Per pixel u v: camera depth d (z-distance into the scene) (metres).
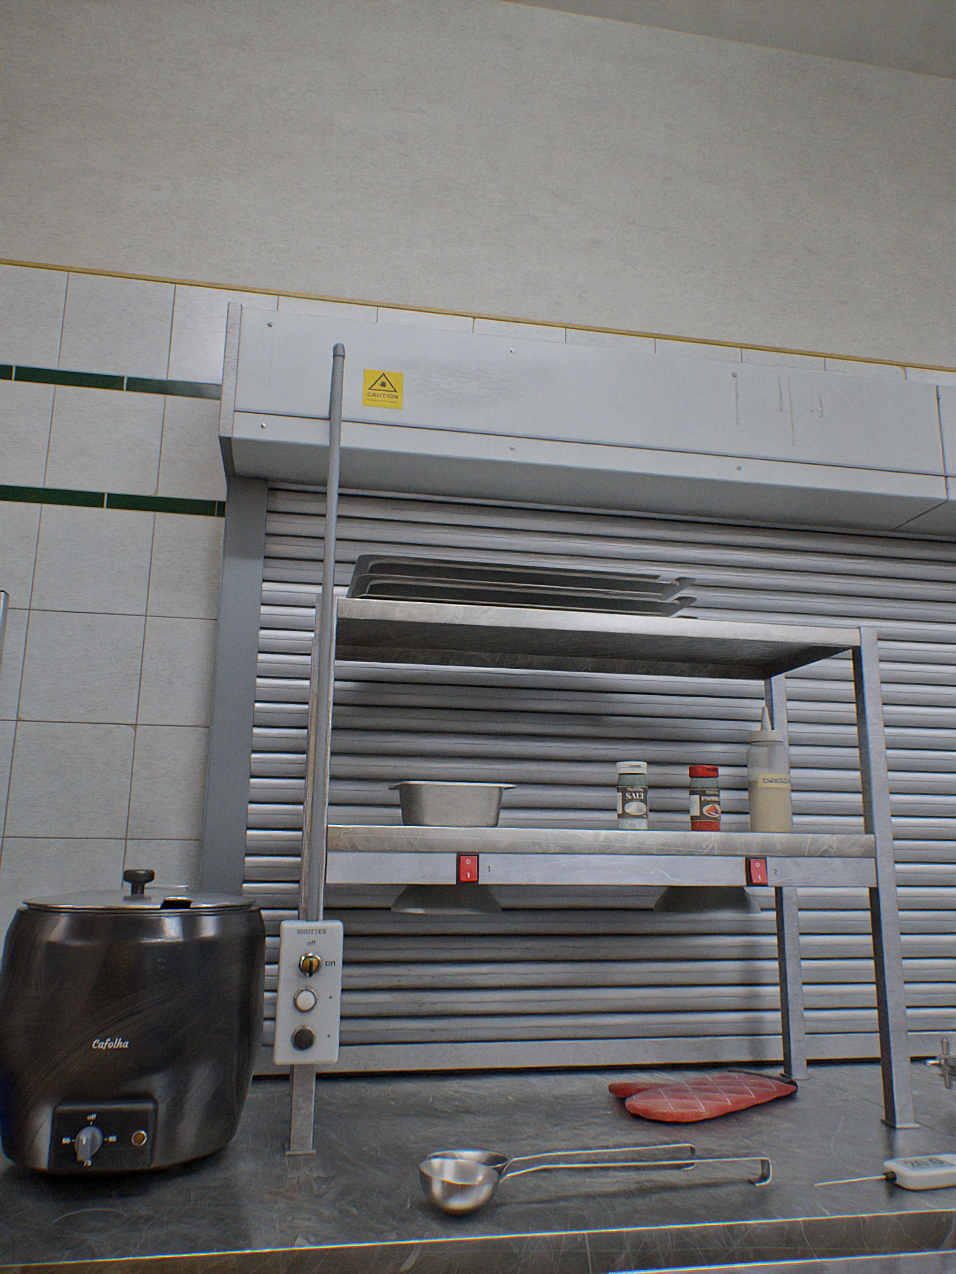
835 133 2.318
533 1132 1.332
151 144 1.979
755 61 2.318
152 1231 0.972
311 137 2.051
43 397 1.820
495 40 2.191
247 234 1.977
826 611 1.992
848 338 2.201
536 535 1.905
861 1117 1.430
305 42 2.097
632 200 2.169
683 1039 1.750
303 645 1.774
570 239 2.118
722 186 2.224
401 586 1.442
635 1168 1.185
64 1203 1.045
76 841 1.670
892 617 2.021
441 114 2.123
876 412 1.887
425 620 1.402
